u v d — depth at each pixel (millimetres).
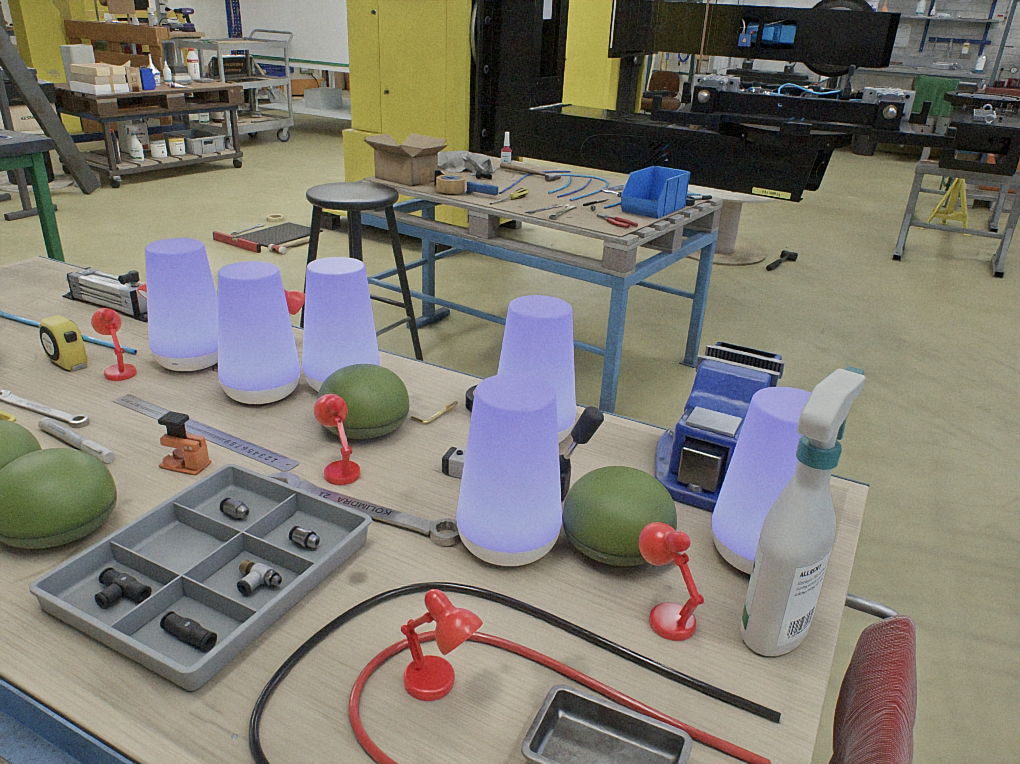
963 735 1712
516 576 793
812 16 5931
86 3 11114
